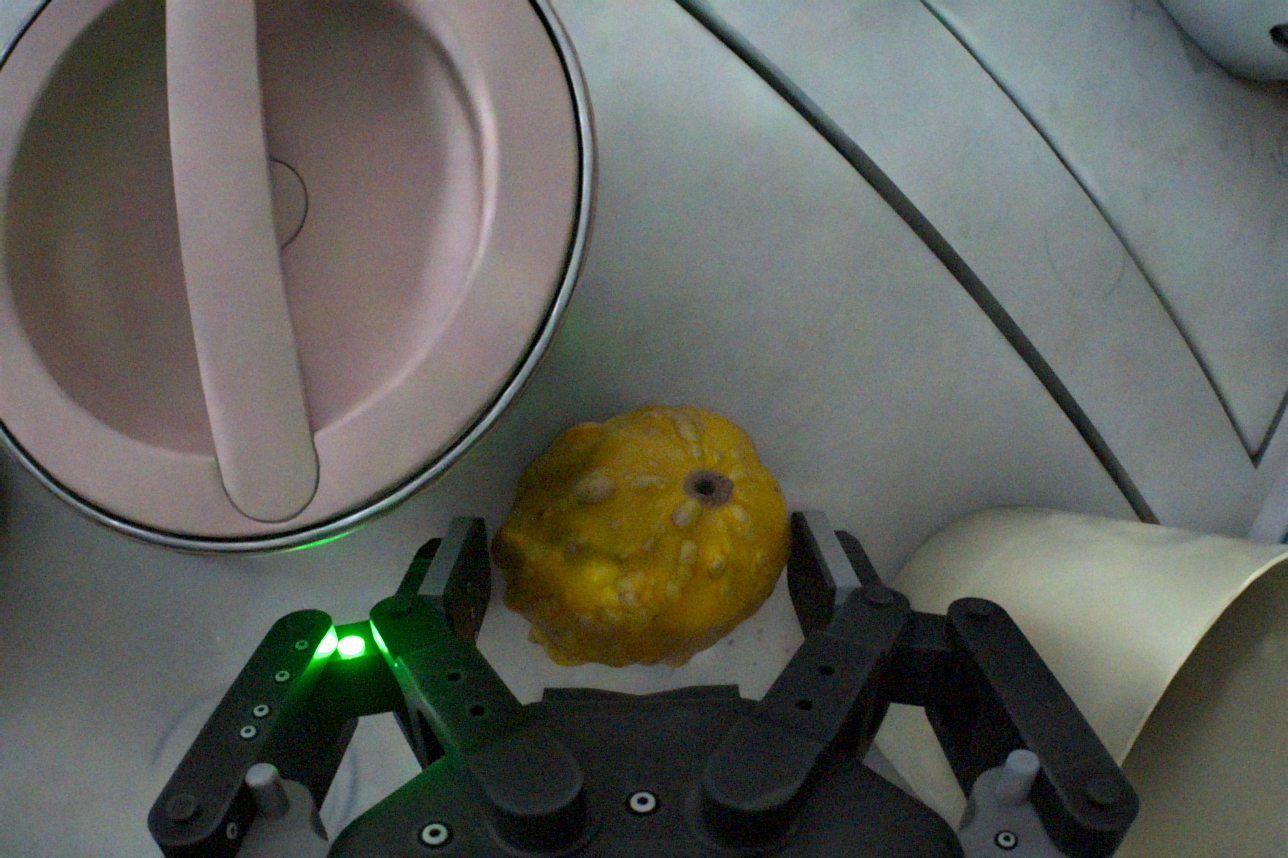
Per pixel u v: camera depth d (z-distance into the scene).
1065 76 0.227
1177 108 0.239
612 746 0.101
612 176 0.205
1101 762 0.087
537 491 0.169
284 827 0.091
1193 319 0.249
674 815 0.088
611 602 0.148
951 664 0.125
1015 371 0.235
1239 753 0.175
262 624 0.201
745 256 0.214
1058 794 0.083
